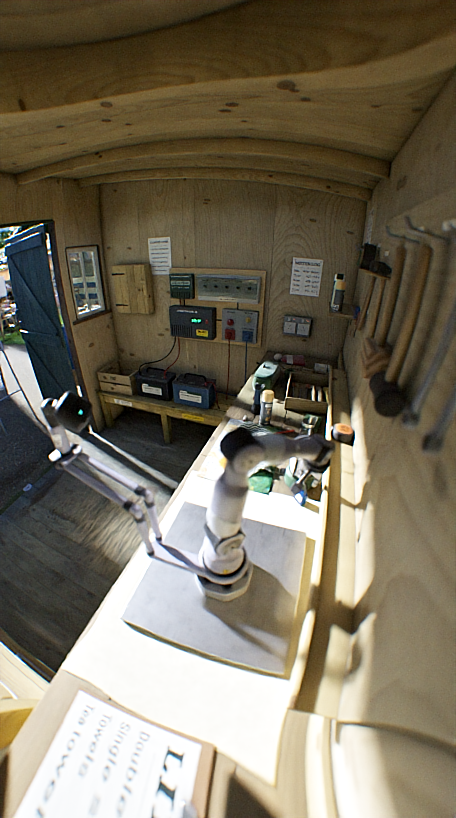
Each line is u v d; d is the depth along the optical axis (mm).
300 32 323
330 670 380
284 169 1230
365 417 826
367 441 743
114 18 375
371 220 1221
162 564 707
